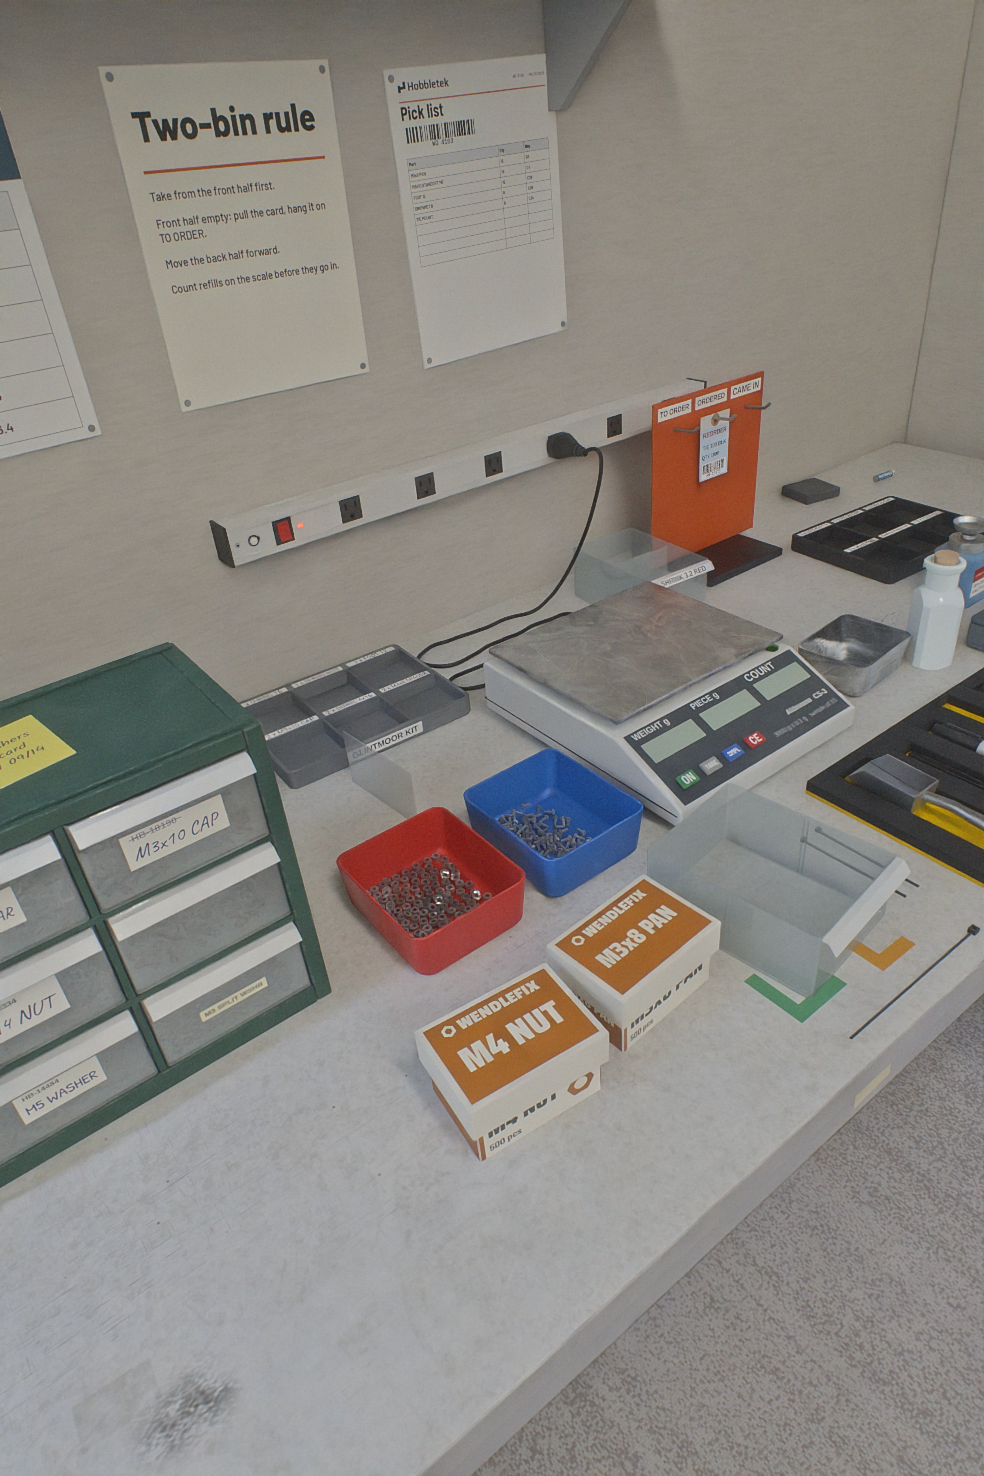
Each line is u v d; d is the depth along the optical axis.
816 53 1.229
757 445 1.322
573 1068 0.595
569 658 0.959
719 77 1.151
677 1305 1.356
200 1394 0.498
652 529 1.261
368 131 0.924
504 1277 0.536
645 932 0.668
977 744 0.893
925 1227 1.420
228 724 0.579
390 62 0.911
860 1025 0.659
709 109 1.162
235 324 0.919
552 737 0.943
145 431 0.911
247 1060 0.676
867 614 1.163
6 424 0.835
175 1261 0.558
